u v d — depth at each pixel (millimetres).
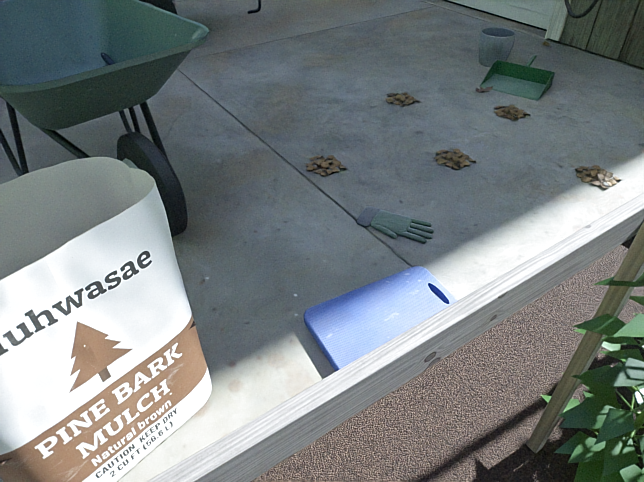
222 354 1213
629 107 2281
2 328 646
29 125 2195
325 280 1411
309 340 1244
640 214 1179
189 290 1385
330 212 1665
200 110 2296
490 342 987
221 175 1853
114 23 1750
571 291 1097
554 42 3000
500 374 929
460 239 1548
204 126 2169
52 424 779
